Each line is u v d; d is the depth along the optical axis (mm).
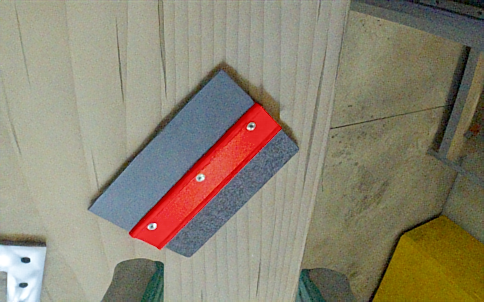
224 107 186
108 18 145
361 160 1694
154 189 192
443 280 1947
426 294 2081
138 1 147
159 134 179
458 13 387
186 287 252
